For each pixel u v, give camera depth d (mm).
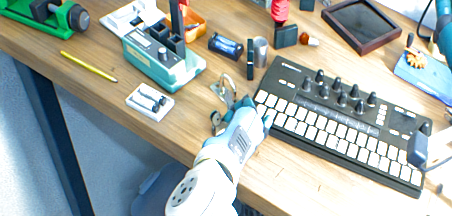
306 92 844
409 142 440
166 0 962
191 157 737
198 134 757
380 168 763
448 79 959
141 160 1477
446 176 814
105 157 1304
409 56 966
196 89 820
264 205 715
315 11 1054
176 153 752
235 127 632
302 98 833
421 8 1100
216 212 530
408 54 978
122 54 836
